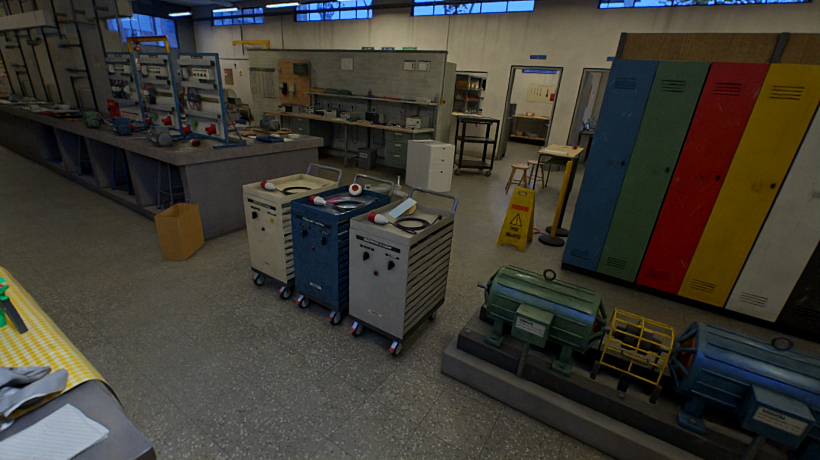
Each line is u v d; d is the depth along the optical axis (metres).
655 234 2.810
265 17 11.186
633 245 2.918
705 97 2.413
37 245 3.077
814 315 2.425
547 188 6.239
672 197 2.679
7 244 3.056
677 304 2.866
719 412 1.664
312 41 10.454
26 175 4.966
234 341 2.132
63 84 5.843
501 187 6.085
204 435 1.561
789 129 2.237
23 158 5.838
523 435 1.668
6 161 5.596
